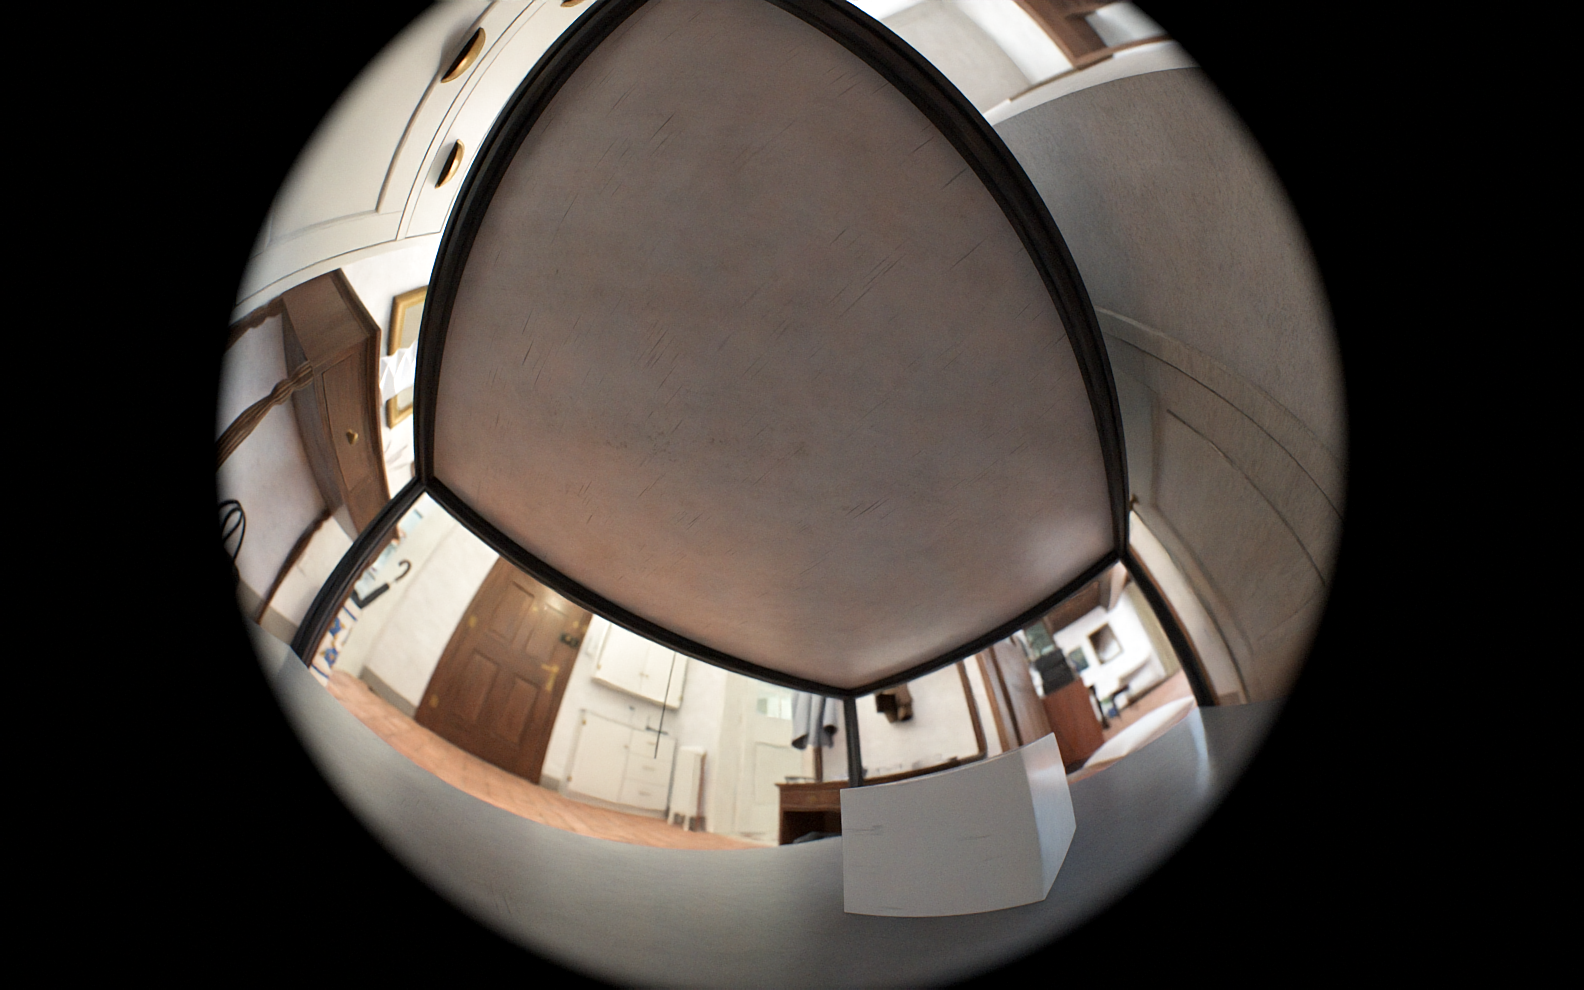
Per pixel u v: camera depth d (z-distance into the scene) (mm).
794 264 365
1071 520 619
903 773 823
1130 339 426
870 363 434
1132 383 516
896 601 759
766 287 381
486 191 254
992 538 636
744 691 2423
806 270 369
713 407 473
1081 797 227
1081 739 1005
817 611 777
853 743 973
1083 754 910
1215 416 254
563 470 542
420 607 1363
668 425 490
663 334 413
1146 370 435
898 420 481
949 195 303
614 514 599
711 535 621
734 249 355
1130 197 210
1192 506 414
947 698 1201
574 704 1921
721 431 495
